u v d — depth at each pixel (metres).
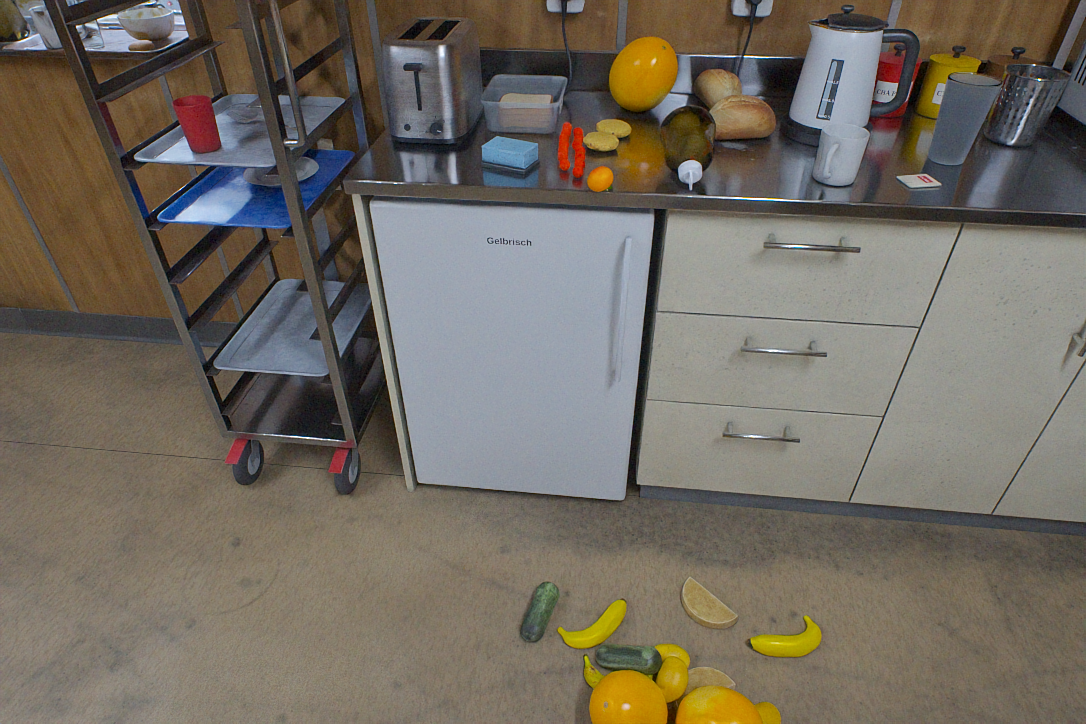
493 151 1.280
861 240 1.253
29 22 1.997
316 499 1.824
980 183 1.241
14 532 1.743
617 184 1.243
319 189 1.565
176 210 1.470
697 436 1.597
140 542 1.717
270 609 1.569
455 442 1.696
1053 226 1.165
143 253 2.166
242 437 1.779
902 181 1.242
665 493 1.802
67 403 2.131
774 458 1.611
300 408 1.841
